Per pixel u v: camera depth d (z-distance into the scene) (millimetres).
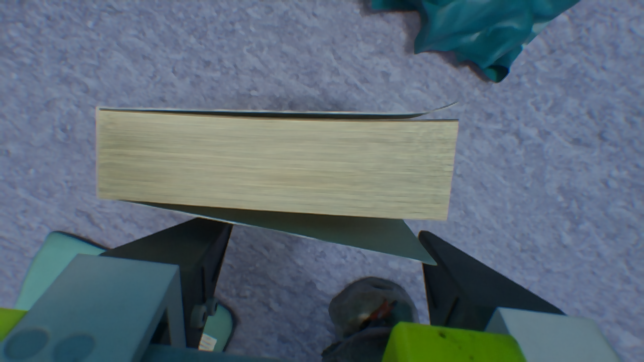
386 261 304
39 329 68
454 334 66
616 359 79
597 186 291
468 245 300
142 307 74
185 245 111
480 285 111
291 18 281
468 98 285
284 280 308
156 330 81
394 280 305
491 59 243
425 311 308
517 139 288
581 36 278
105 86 291
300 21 281
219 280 309
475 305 99
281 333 314
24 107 295
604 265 299
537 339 81
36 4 285
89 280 78
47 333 68
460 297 106
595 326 86
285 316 312
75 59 289
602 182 291
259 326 314
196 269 100
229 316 303
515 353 64
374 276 305
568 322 86
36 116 296
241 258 306
